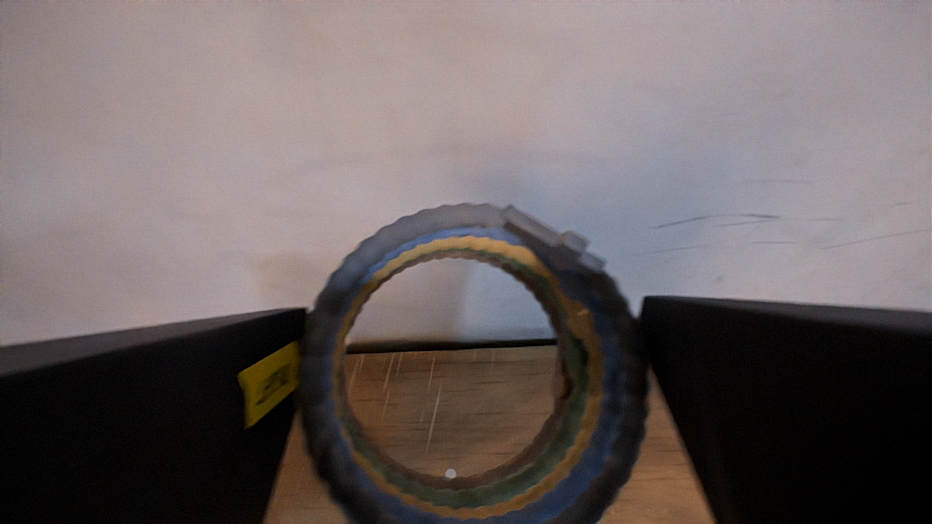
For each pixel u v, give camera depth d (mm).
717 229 312
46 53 203
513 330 419
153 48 203
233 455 71
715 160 263
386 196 279
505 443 355
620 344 106
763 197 288
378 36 201
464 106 230
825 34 205
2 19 191
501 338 431
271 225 297
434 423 365
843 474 52
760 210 298
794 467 60
